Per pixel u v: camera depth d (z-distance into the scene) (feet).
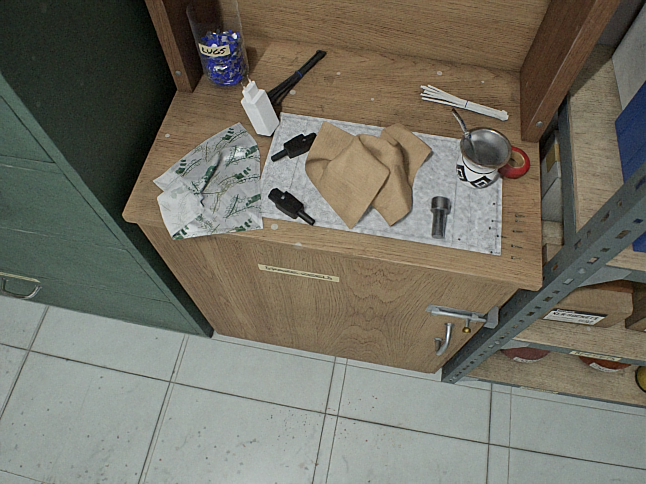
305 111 2.966
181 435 4.676
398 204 2.503
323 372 4.956
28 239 3.320
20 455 4.574
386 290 2.983
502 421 4.721
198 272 3.340
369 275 2.826
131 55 2.613
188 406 4.803
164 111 3.135
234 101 3.007
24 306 5.285
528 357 4.373
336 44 3.216
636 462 4.521
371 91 3.040
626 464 4.515
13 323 5.194
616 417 4.719
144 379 4.924
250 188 2.703
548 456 4.565
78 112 2.243
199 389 4.879
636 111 2.351
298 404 4.812
